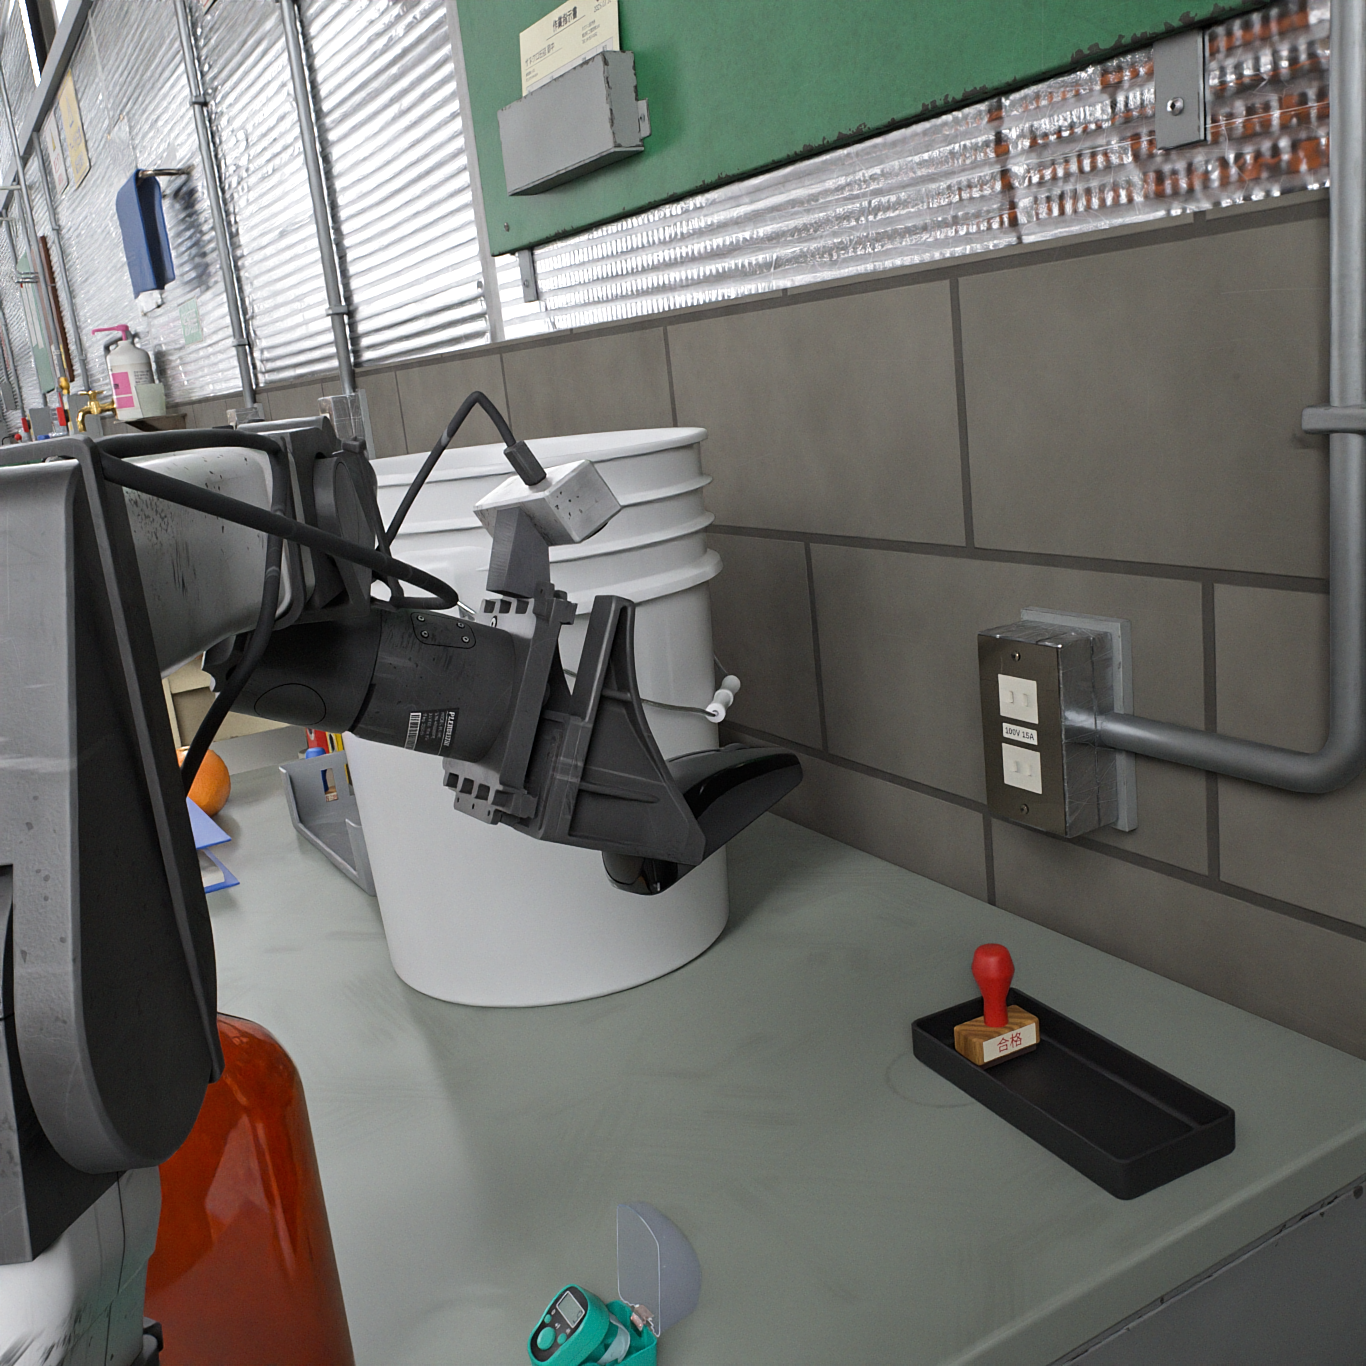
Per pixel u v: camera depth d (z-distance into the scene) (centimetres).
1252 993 83.2
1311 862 77.4
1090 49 76.9
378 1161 75.2
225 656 49.7
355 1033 90.7
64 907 21.1
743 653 128.3
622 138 120.3
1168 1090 71.1
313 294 228.0
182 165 294.6
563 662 85.5
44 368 624.1
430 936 92.3
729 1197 68.4
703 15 109.3
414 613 53.0
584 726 52.4
